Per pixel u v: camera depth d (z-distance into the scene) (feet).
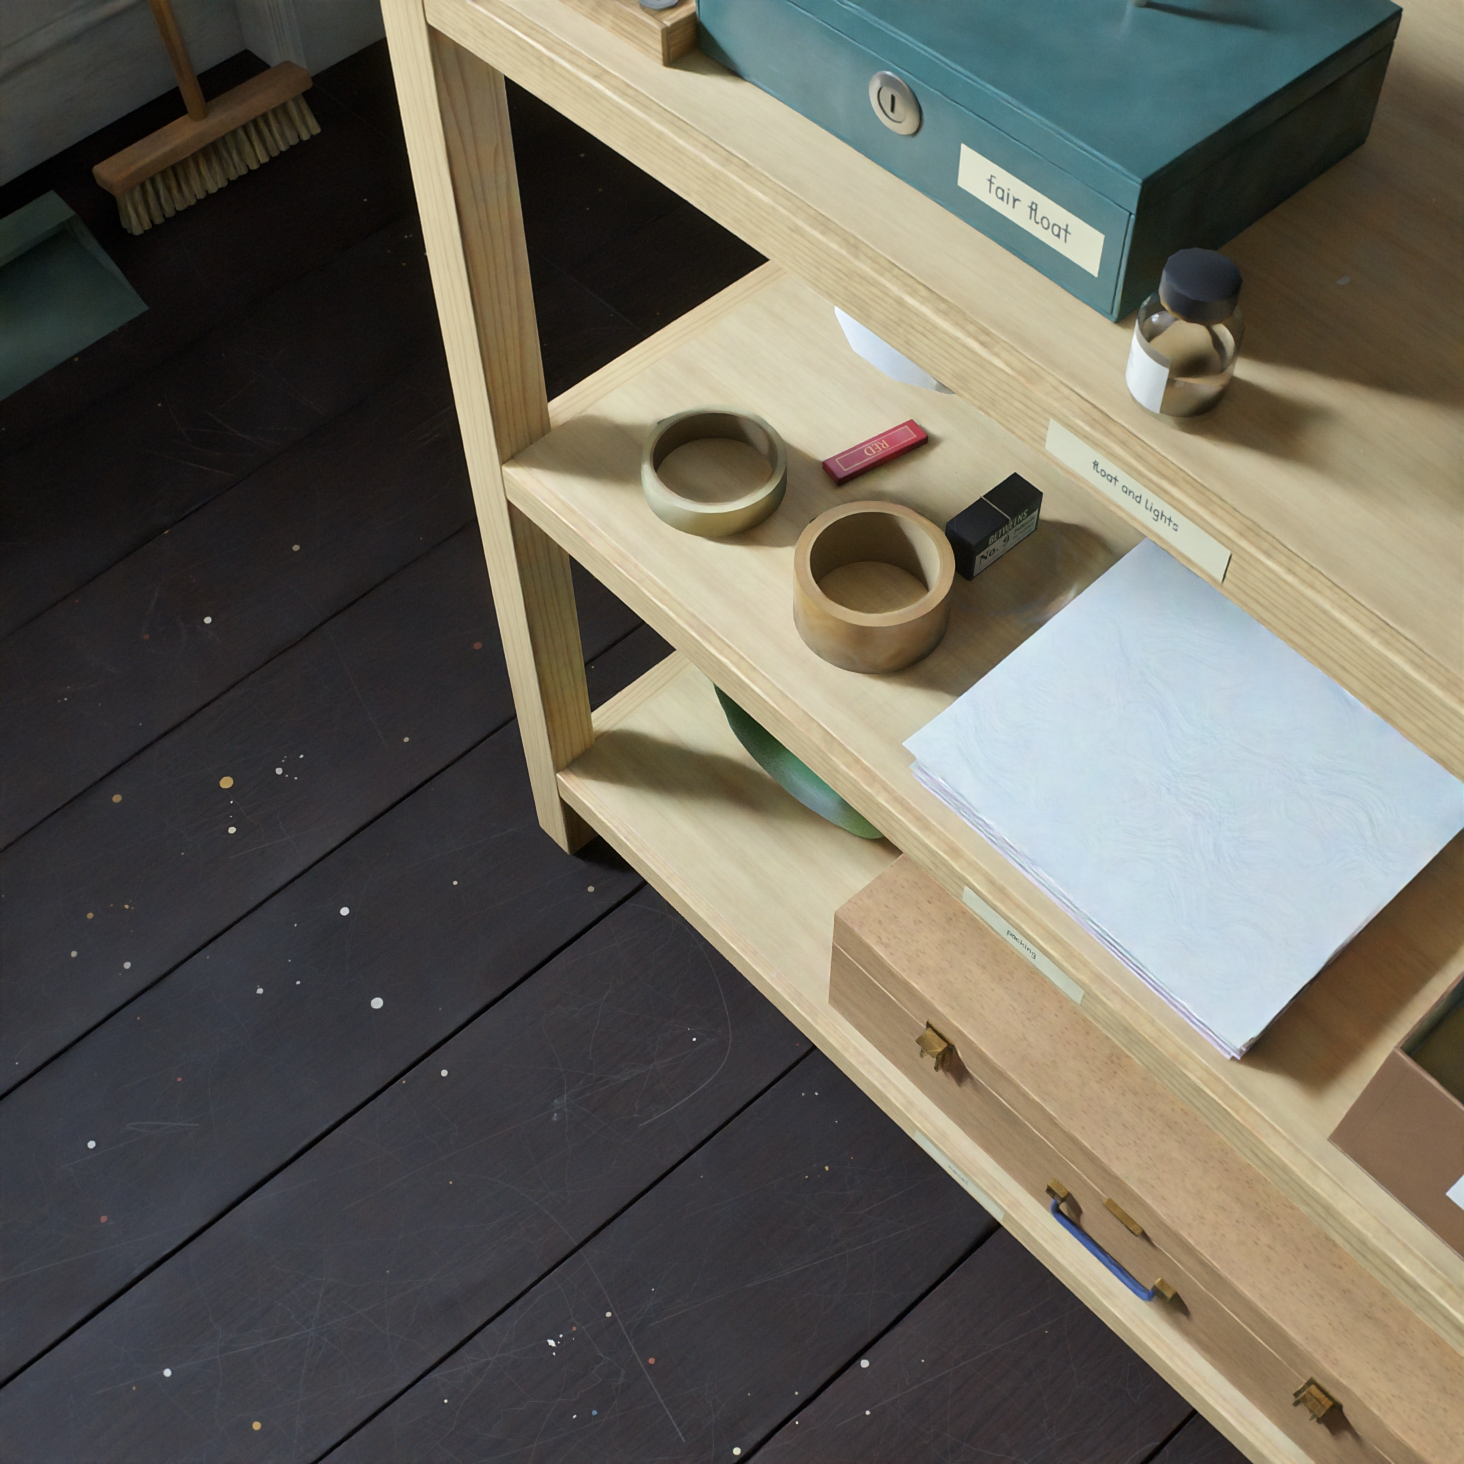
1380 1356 3.568
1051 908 3.319
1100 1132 3.865
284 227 6.882
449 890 5.312
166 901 5.313
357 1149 4.886
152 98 7.374
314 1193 4.819
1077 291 2.401
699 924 4.781
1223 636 3.509
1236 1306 3.734
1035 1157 4.118
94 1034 5.085
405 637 5.805
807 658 3.632
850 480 3.872
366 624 5.837
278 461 6.225
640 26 2.684
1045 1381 4.492
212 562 5.994
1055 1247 4.223
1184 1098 3.198
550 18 2.789
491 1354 4.573
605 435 3.964
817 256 2.525
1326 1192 3.005
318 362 6.479
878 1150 4.848
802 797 4.751
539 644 4.501
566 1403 4.500
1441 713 2.076
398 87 3.204
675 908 4.859
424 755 5.564
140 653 5.802
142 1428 4.472
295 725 5.636
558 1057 5.020
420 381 6.406
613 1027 5.065
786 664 3.625
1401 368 2.339
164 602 5.911
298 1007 5.120
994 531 3.644
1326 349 2.359
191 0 7.180
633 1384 4.524
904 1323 4.590
